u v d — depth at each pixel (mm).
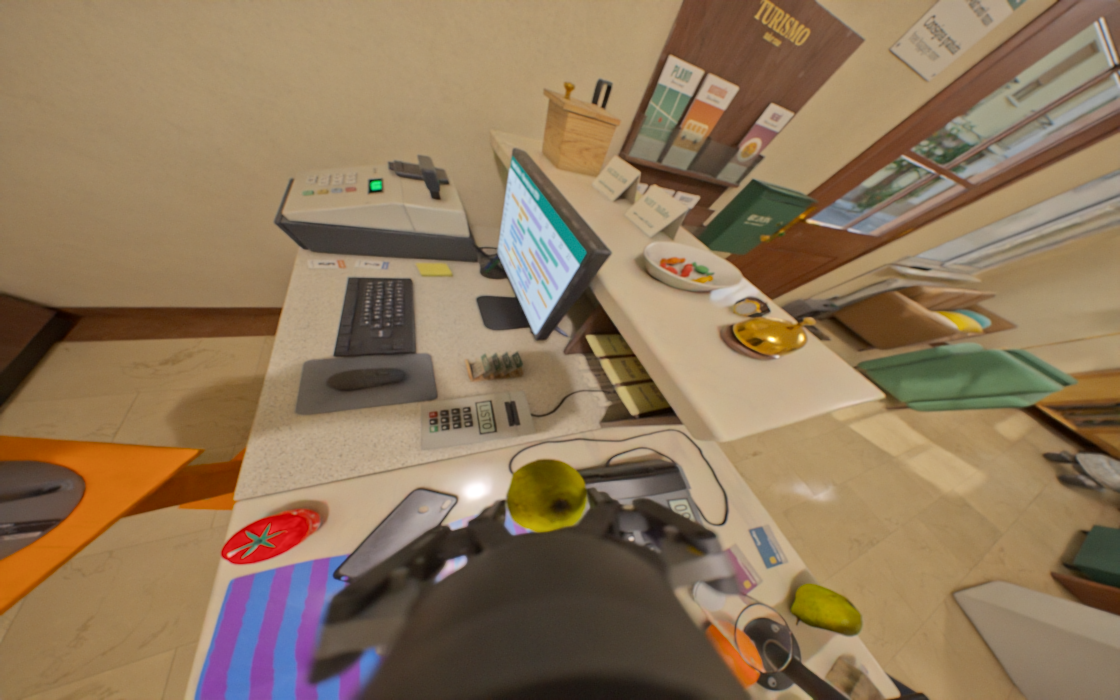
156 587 642
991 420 2271
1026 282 2516
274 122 530
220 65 445
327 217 508
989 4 540
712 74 571
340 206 494
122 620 602
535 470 173
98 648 573
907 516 1373
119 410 834
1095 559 1389
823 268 1739
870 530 1262
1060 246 2132
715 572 84
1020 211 1400
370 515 327
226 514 750
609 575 52
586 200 444
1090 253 2231
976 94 729
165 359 957
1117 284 2170
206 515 738
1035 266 2457
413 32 446
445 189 593
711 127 673
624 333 283
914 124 782
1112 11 594
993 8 547
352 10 414
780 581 400
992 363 1476
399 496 347
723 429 200
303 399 388
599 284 305
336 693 241
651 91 583
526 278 434
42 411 787
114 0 371
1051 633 943
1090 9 581
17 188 564
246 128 532
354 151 605
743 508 460
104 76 435
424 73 498
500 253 565
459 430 379
